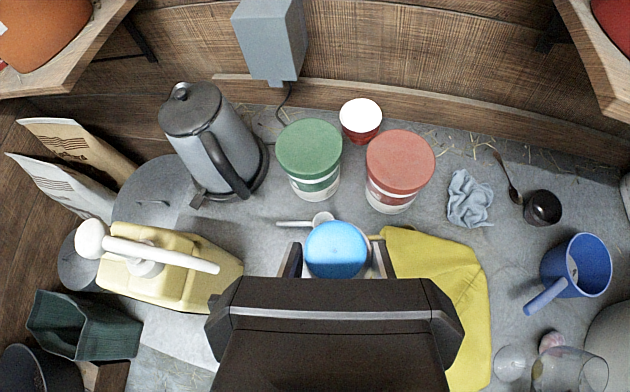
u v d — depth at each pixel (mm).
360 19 468
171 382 1258
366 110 606
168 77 730
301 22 472
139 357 1321
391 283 128
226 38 572
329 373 90
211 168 524
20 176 1005
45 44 358
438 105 574
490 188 544
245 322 114
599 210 502
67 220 1305
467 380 429
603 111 145
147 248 228
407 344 99
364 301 119
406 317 110
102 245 231
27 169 947
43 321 1119
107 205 1088
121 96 852
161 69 702
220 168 439
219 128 468
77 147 975
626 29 125
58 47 381
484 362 431
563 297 434
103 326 1100
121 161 1141
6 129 898
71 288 1125
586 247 431
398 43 495
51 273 1220
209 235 604
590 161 548
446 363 120
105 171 1154
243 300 123
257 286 132
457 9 393
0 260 929
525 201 540
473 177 577
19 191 1009
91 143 958
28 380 965
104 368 1119
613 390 297
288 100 683
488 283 493
